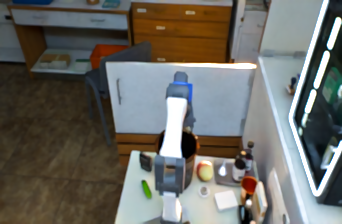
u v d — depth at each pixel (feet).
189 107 3.466
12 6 9.106
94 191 7.249
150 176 4.445
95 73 8.158
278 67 5.077
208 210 4.030
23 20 9.406
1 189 7.277
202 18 8.671
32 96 10.021
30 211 6.839
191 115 3.505
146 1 8.528
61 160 7.965
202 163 4.288
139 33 9.145
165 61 9.634
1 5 10.683
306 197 3.176
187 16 8.680
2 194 7.172
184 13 8.636
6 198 7.091
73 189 7.289
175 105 2.908
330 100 3.229
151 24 8.934
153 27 8.984
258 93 5.187
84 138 8.576
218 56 9.342
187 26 8.860
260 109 4.985
